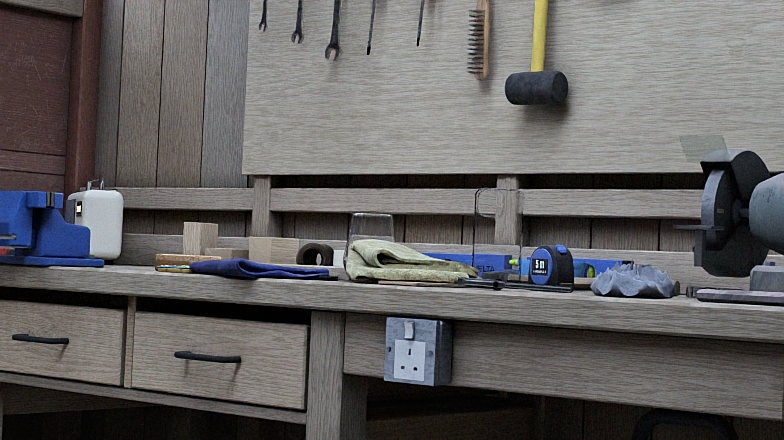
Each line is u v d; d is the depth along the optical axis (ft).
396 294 6.764
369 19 9.646
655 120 8.275
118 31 11.528
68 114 11.595
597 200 8.549
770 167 7.826
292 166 10.015
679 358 5.944
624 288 6.324
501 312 6.391
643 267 6.569
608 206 8.500
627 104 8.394
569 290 6.890
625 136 8.392
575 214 8.638
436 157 9.240
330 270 7.976
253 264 7.352
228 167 10.683
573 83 8.629
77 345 8.300
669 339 5.976
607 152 8.461
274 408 7.354
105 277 8.056
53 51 11.475
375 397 7.677
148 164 11.235
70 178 11.540
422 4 9.182
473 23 8.892
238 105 10.649
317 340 7.166
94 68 11.613
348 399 7.110
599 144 8.497
